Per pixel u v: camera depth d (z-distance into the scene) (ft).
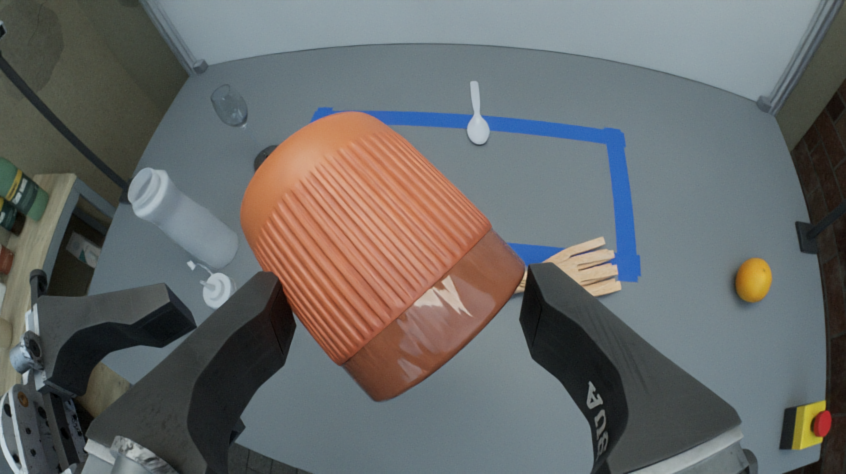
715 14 1.355
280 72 2.360
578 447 1.182
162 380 0.250
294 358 1.503
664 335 1.303
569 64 2.021
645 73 1.932
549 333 0.350
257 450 1.332
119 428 0.194
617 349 0.279
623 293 1.417
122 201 2.076
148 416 0.214
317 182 0.362
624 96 1.865
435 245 0.357
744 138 1.633
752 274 1.140
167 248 1.863
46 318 0.305
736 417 0.184
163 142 2.297
